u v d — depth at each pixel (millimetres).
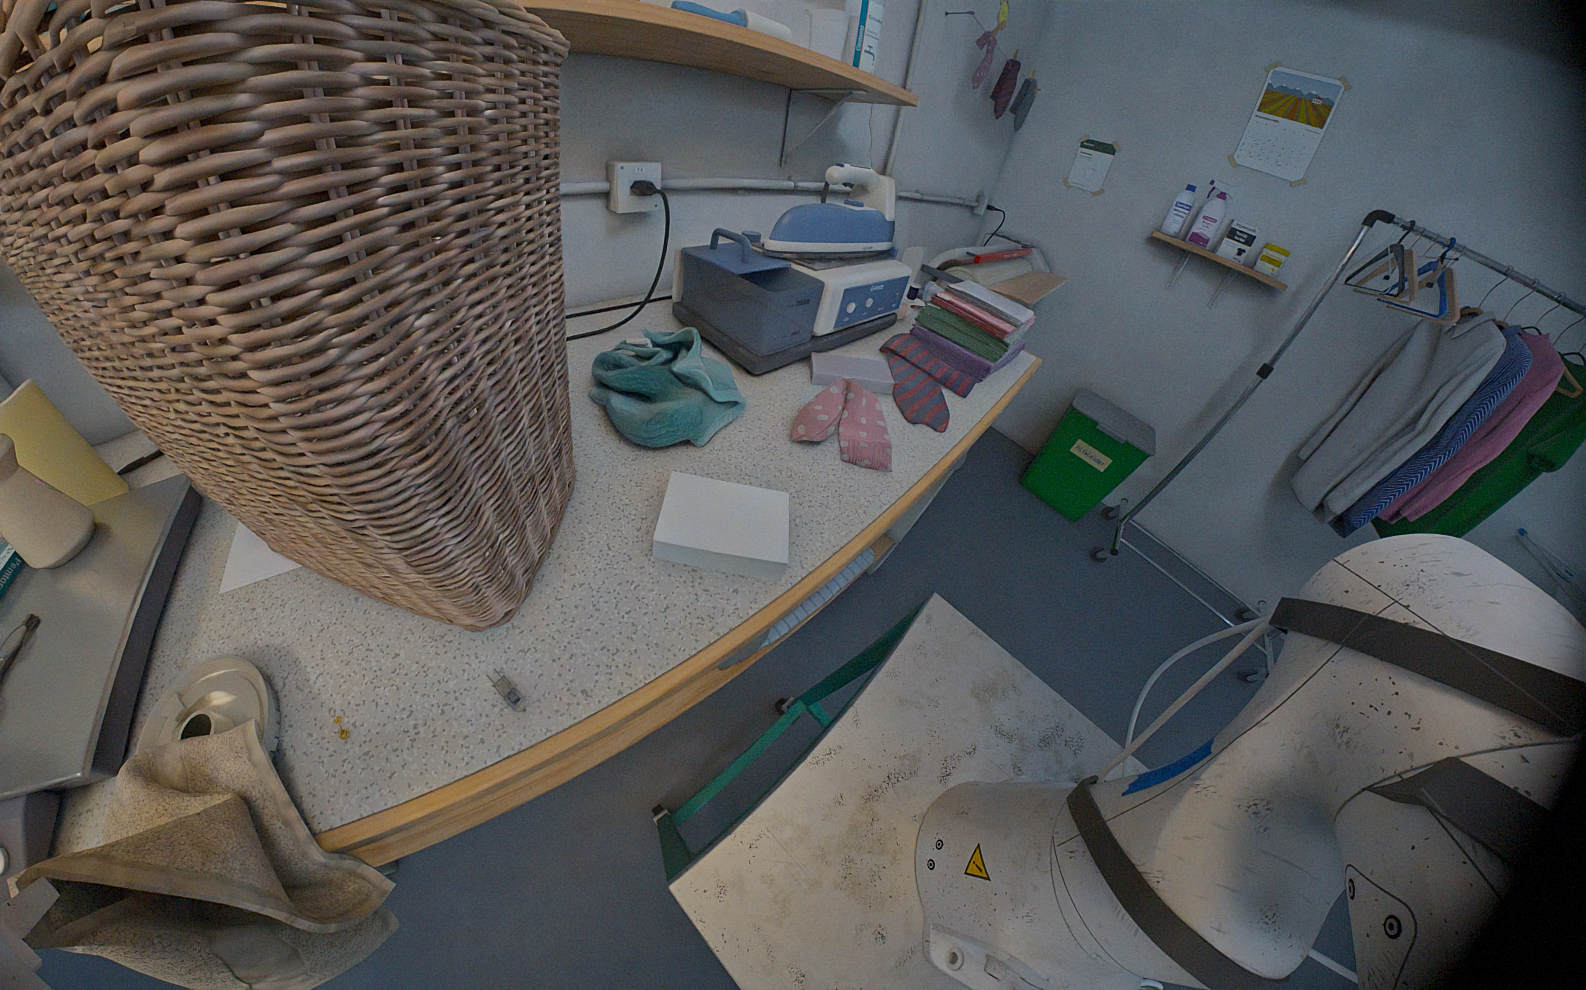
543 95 172
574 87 496
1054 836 119
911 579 1141
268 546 258
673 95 580
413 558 157
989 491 1455
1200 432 964
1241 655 674
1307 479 540
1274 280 611
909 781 243
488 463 185
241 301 70
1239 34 500
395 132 89
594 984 364
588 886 513
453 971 345
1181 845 62
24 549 128
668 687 225
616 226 666
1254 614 721
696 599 278
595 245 665
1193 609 867
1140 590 982
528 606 265
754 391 509
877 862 195
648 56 491
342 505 130
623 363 491
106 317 84
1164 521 1120
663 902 497
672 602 276
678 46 427
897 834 210
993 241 1483
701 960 407
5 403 144
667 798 671
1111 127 979
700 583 290
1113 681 754
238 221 61
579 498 354
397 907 415
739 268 511
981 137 1173
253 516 184
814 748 276
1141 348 1124
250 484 144
